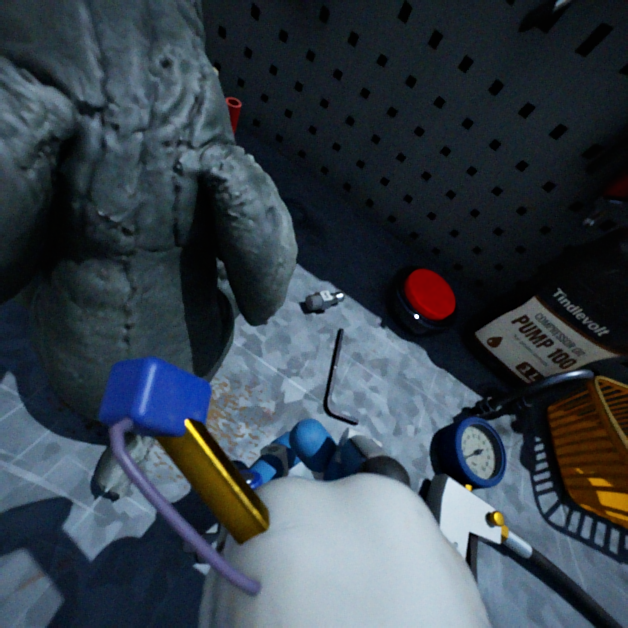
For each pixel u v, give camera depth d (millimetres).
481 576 307
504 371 428
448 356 426
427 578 88
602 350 347
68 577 211
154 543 230
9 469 223
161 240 162
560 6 292
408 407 367
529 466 392
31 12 129
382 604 80
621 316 321
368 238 478
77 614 208
